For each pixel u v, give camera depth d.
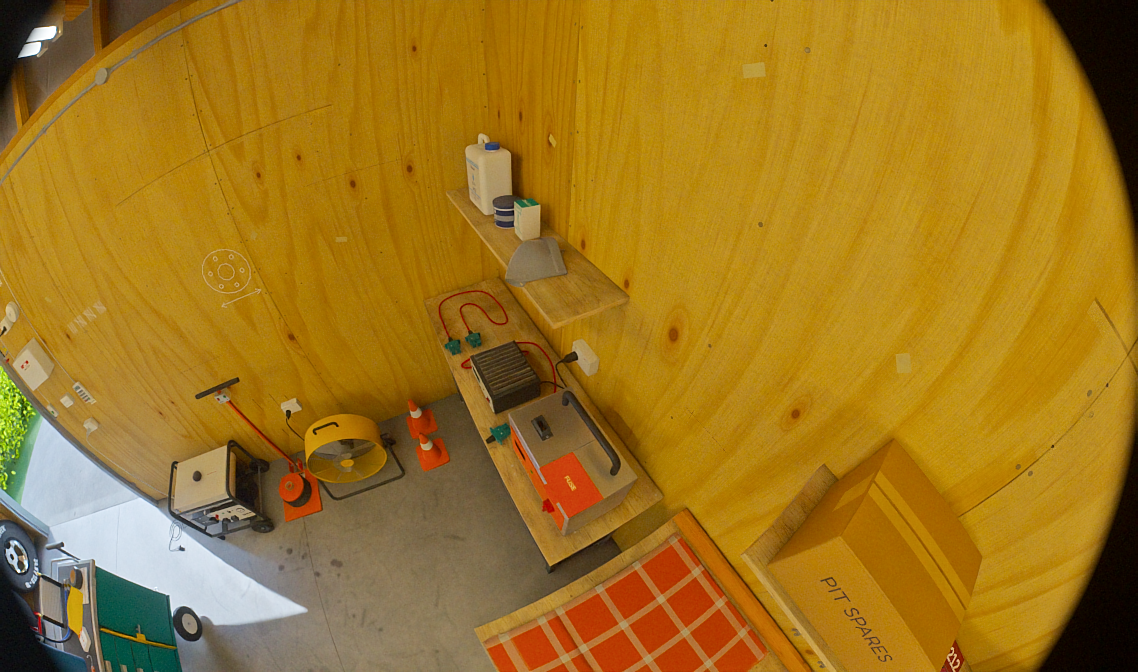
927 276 0.262
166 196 0.740
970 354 0.217
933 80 0.152
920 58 0.152
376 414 2.151
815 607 0.282
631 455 1.169
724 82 0.430
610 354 1.110
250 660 0.873
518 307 1.737
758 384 0.601
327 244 1.319
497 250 1.062
